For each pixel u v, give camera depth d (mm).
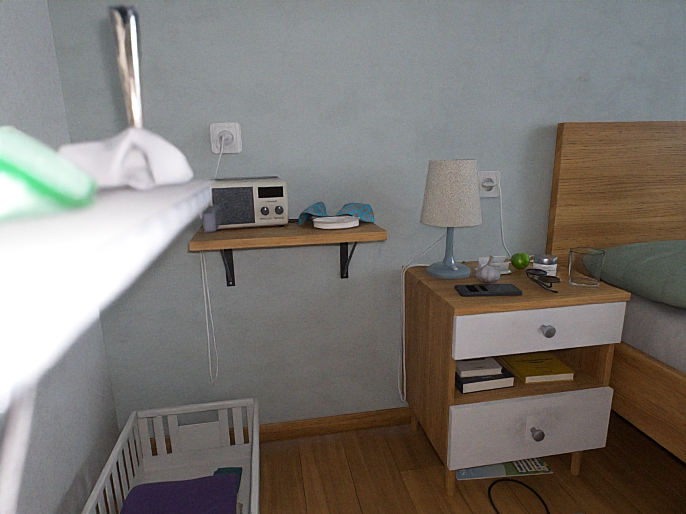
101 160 369
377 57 1215
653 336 1113
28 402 429
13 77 884
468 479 1241
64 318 126
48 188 193
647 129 1364
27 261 129
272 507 1158
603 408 1143
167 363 1316
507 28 1259
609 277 1274
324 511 1142
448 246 1244
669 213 1452
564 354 1299
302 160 1245
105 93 1118
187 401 1357
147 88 1132
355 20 1182
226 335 1328
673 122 1375
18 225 198
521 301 1025
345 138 1252
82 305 138
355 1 1171
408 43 1220
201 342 1320
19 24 920
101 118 1130
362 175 1286
